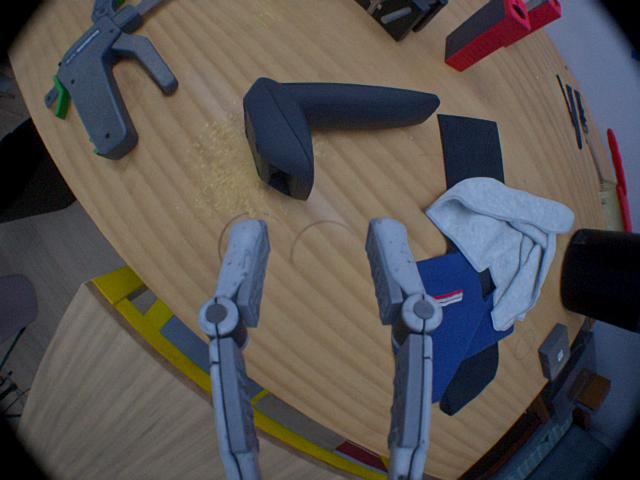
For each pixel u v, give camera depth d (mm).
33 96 162
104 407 175
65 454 160
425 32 248
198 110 213
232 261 83
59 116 163
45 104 169
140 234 212
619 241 229
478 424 320
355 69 237
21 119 733
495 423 331
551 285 322
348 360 260
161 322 879
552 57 302
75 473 162
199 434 197
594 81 282
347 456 1257
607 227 362
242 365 67
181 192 217
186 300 225
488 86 270
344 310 254
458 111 263
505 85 277
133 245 211
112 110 168
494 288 288
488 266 270
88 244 921
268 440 213
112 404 177
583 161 328
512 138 283
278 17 217
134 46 170
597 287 250
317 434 1209
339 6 227
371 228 97
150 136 206
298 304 245
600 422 979
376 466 1313
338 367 259
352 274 253
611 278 225
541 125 295
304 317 247
